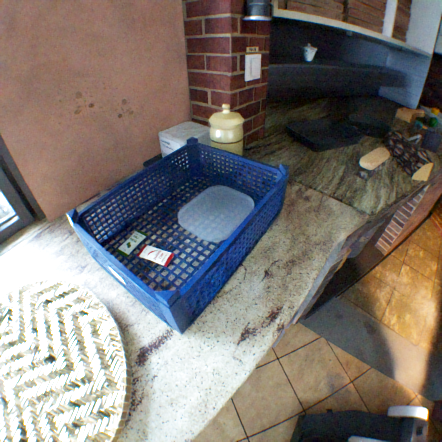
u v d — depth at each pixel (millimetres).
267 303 405
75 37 415
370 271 1421
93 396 262
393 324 1122
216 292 416
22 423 210
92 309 369
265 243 511
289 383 975
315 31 1098
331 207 592
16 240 533
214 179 681
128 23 490
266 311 393
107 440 217
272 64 845
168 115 760
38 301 373
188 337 363
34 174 500
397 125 1127
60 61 421
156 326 378
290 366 1039
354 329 1142
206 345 352
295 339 1145
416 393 803
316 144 783
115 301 412
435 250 1490
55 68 421
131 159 730
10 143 419
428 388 799
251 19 538
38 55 375
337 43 1210
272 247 502
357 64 1241
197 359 335
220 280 415
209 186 665
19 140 434
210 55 632
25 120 425
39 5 312
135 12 485
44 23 344
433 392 774
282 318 381
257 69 680
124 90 593
